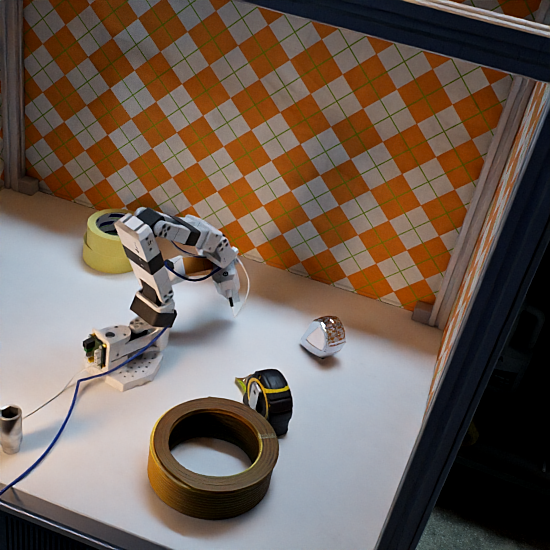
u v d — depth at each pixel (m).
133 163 1.401
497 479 2.052
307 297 1.355
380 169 1.260
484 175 1.181
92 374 1.099
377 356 1.250
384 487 1.018
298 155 1.292
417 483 0.727
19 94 1.389
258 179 1.339
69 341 1.150
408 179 1.254
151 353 1.136
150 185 1.414
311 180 1.308
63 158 1.443
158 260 1.014
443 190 1.245
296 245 1.382
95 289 1.267
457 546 1.844
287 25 1.188
